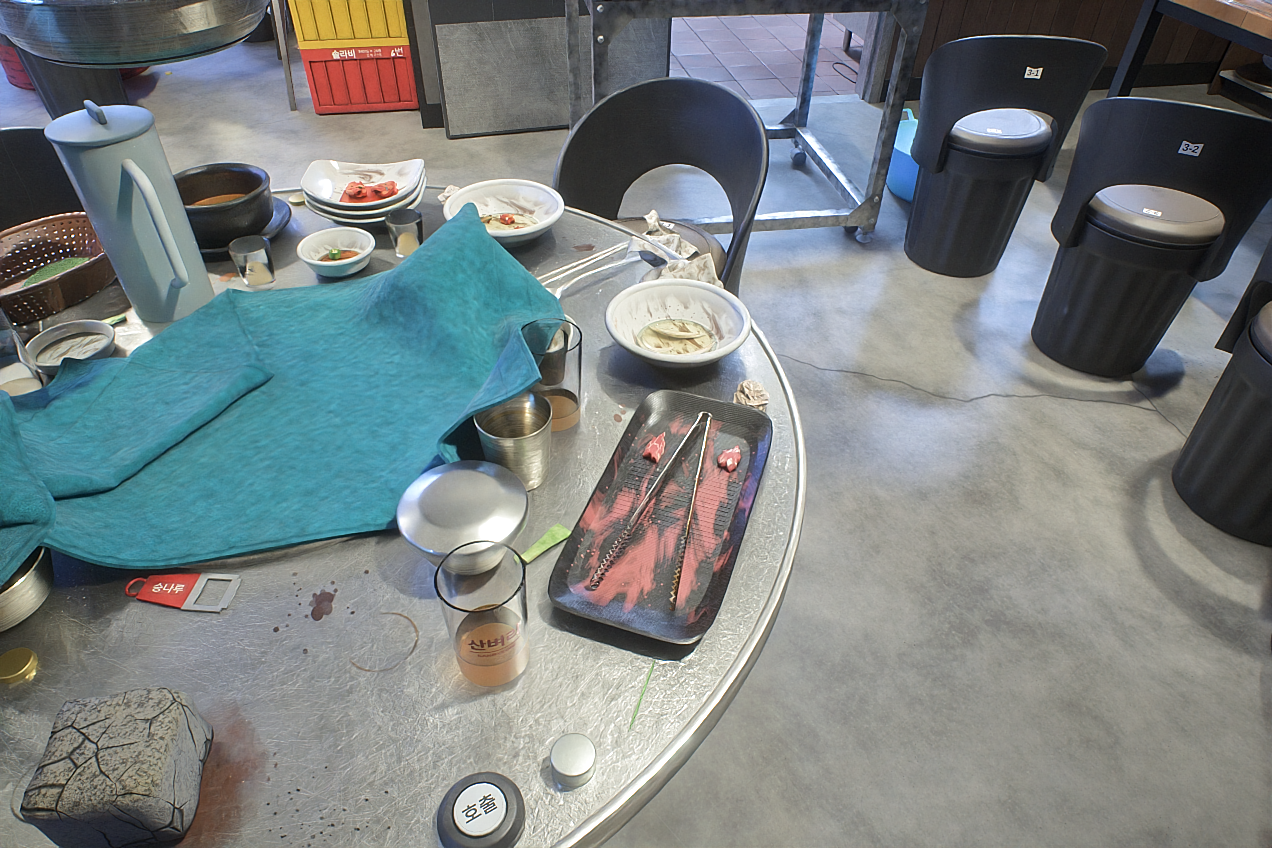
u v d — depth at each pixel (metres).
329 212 1.123
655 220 1.635
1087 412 1.968
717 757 1.298
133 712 0.517
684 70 3.849
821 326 2.229
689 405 0.844
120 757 0.493
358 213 1.106
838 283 2.401
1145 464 1.832
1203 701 1.387
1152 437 1.902
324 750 0.574
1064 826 1.226
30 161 1.438
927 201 2.359
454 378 0.878
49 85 3.079
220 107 3.382
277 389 0.863
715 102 1.646
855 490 1.755
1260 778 1.287
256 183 1.139
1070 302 2.016
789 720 1.349
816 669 1.422
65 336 0.928
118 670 0.619
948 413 1.957
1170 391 2.036
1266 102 3.486
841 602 1.531
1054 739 1.331
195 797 0.532
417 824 0.537
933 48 3.438
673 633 0.631
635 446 0.808
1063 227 1.950
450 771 0.564
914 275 2.444
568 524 0.738
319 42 3.144
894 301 2.332
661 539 0.718
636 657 0.635
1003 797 1.257
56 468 0.717
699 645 0.644
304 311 0.974
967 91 2.070
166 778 0.498
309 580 0.686
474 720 0.593
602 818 0.537
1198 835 1.219
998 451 1.857
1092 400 2.003
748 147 1.612
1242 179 1.650
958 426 1.921
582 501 0.760
